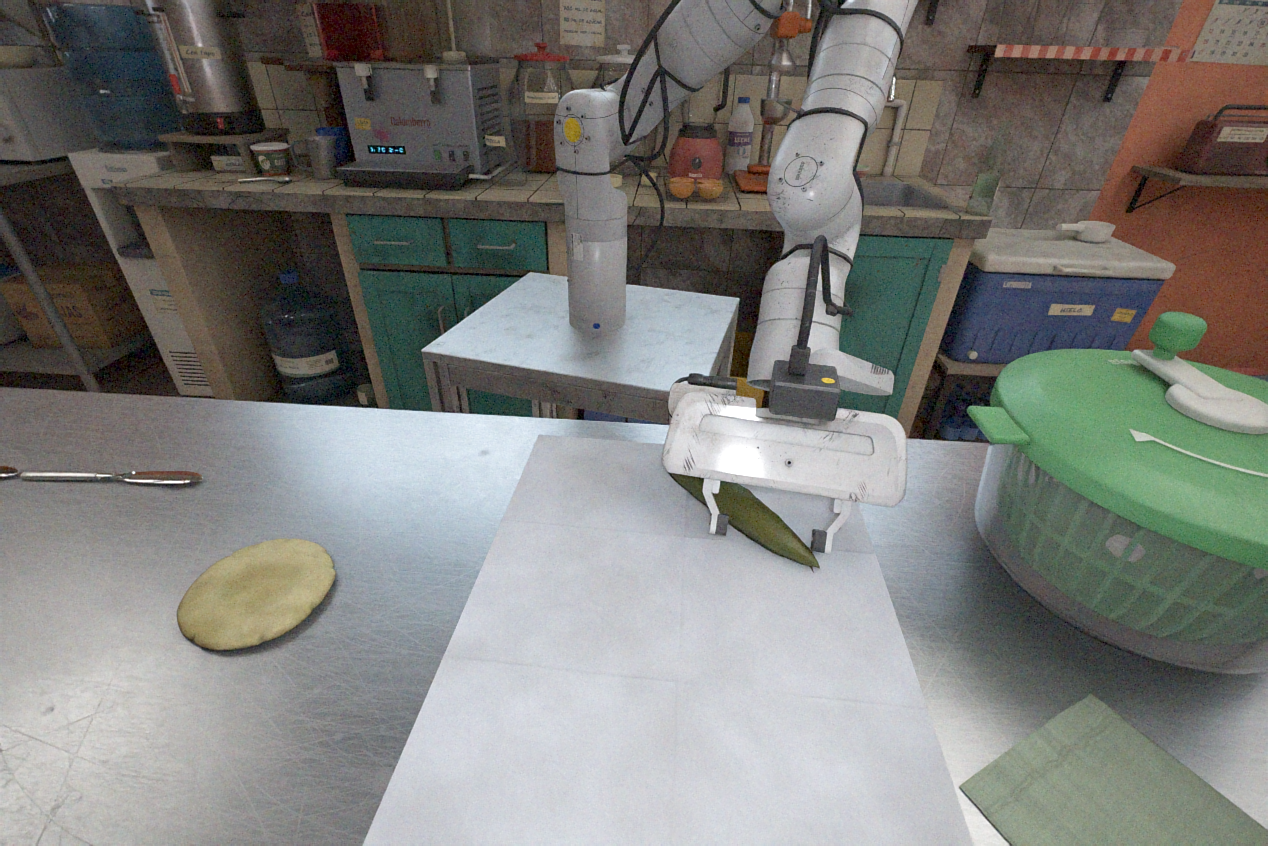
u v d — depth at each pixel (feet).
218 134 5.925
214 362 6.757
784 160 1.591
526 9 6.290
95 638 1.383
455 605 1.488
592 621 1.455
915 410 6.448
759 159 6.287
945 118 6.566
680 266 7.699
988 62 6.227
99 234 8.028
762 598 1.527
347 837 1.049
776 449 1.597
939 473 2.001
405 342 6.356
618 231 2.758
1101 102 6.377
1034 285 5.739
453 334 2.935
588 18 6.277
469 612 1.470
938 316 5.848
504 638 1.408
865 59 1.577
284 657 1.352
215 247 6.586
